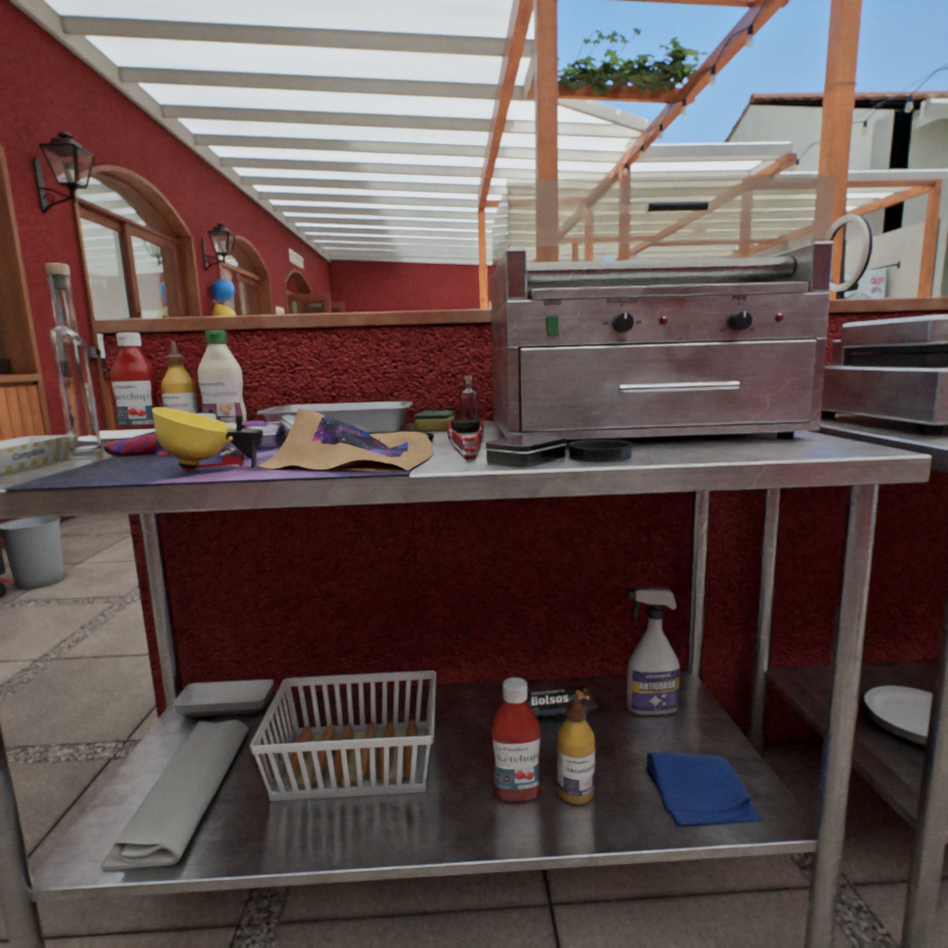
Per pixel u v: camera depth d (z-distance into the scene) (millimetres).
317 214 9592
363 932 1047
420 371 1286
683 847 891
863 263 2533
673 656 1205
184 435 724
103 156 4602
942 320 899
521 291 829
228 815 981
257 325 1245
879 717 1149
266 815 979
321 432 819
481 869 877
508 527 1362
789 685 1312
